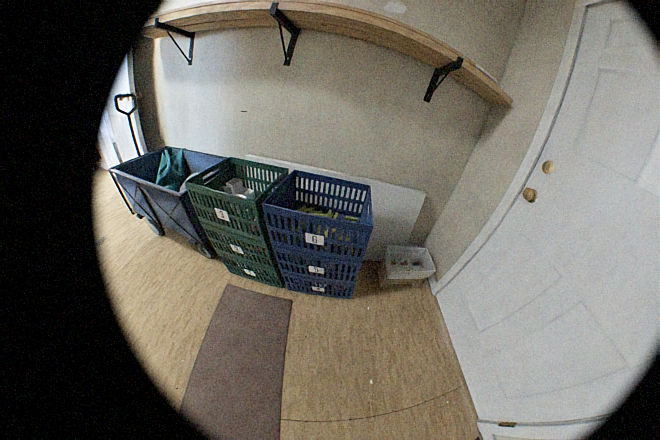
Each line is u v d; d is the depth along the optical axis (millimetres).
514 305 457
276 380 267
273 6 201
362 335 625
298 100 609
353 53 541
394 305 856
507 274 549
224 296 419
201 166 538
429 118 799
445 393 399
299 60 494
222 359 203
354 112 716
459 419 268
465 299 743
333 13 296
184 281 307
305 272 592
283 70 497
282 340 430
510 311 464
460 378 476
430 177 1009
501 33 507
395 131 812
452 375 493
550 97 397
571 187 345
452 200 1090
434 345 658
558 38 273
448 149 921
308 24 354
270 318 487
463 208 961
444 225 1122
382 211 974
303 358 409
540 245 436
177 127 367
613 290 137
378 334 657
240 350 283
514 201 605
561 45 274
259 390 196
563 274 312
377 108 727
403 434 210
